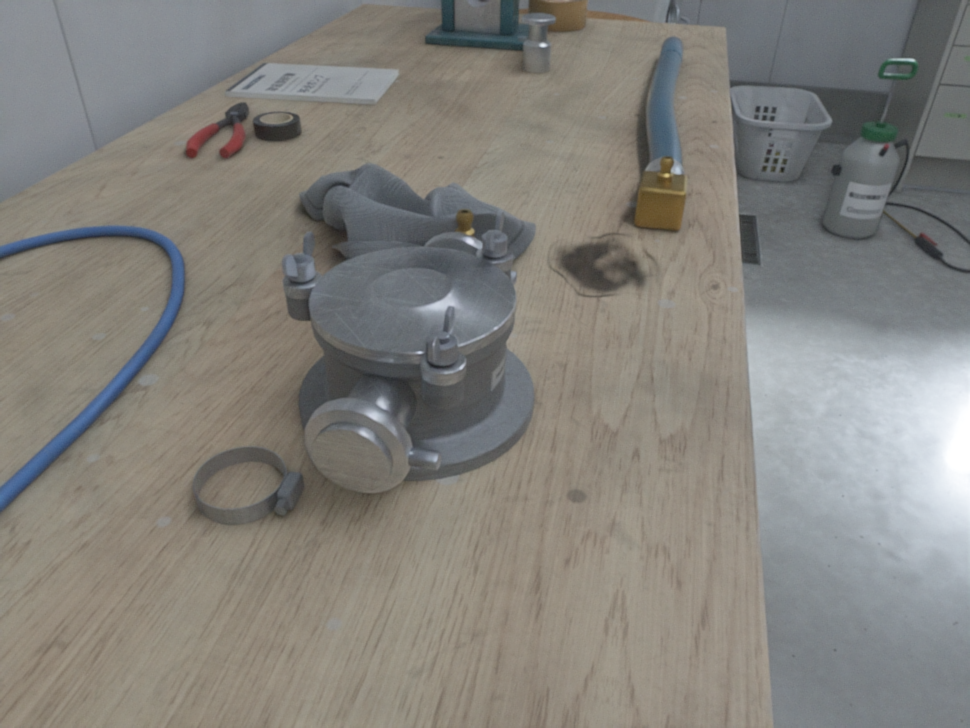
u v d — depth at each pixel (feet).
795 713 4.297
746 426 1.695
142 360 1.831
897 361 7.084
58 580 1.337
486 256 1.728
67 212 2.542
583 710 1.155
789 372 6.924
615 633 1.264
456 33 4.441
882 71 8.258
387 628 1.266
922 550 5.262
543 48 3.895
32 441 1.627
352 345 1.442
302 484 1.505
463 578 1.351
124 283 2.169
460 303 1.559
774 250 8.858
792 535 5.358
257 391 1.776
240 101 3.521
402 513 1.474
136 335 1.957
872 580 5.051
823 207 9.846
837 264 8.600
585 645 1.245
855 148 8.723
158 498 1.498
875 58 11.109
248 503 1.490
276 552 1.393
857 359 7.102
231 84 3.735
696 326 2.023
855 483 5.783
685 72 4.004
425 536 1.428
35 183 2.914
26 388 1.774
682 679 1.198
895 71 11.142
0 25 2.661
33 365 1.847
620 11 7.560
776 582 5.028
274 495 1.461
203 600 1.307
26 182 2.872
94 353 1.891
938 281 8.313
